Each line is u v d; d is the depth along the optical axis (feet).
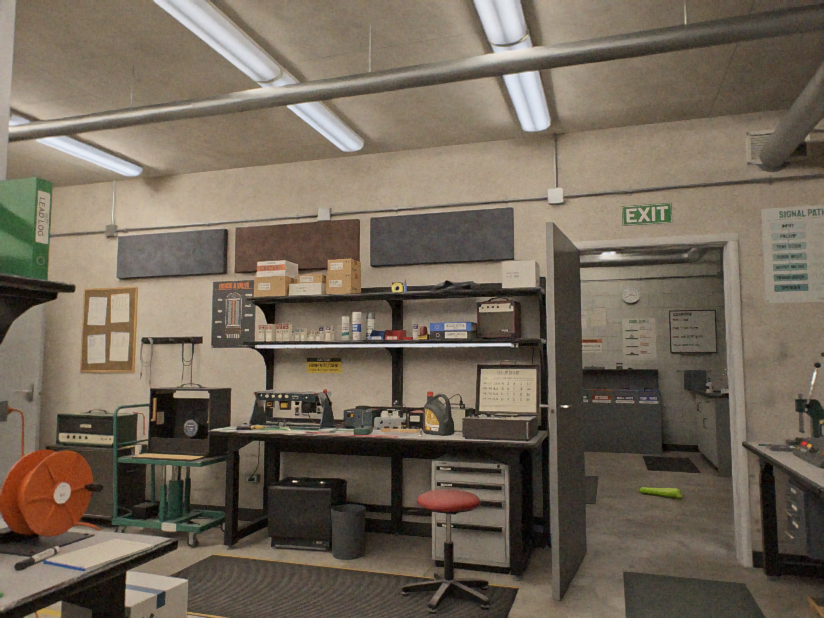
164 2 8.979
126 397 17.918
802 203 13.081
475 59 9.219
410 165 15.838
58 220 19.236
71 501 5.587
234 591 11.327
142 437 17.637
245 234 16.943
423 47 10.727
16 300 6.368
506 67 9.101
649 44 8.497
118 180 18.619
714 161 13.667
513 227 14.796
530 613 10.403
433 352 15.248
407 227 15.528
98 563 4.876
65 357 18.712
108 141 15.336
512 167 15.028
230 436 14.092
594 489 20.528
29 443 17.133
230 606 10.633
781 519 12.728
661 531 15.491
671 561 13.155
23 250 5.929
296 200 16.758
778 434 12.867
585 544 13.650
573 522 12.370
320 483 14.341
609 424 29.197
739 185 13.475
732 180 13.525
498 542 12.326
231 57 10.584
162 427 15.687
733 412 13.279
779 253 13.129
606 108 13.286
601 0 9.339
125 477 15.895
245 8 9.564
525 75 11.235
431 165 15.665
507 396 13.564
